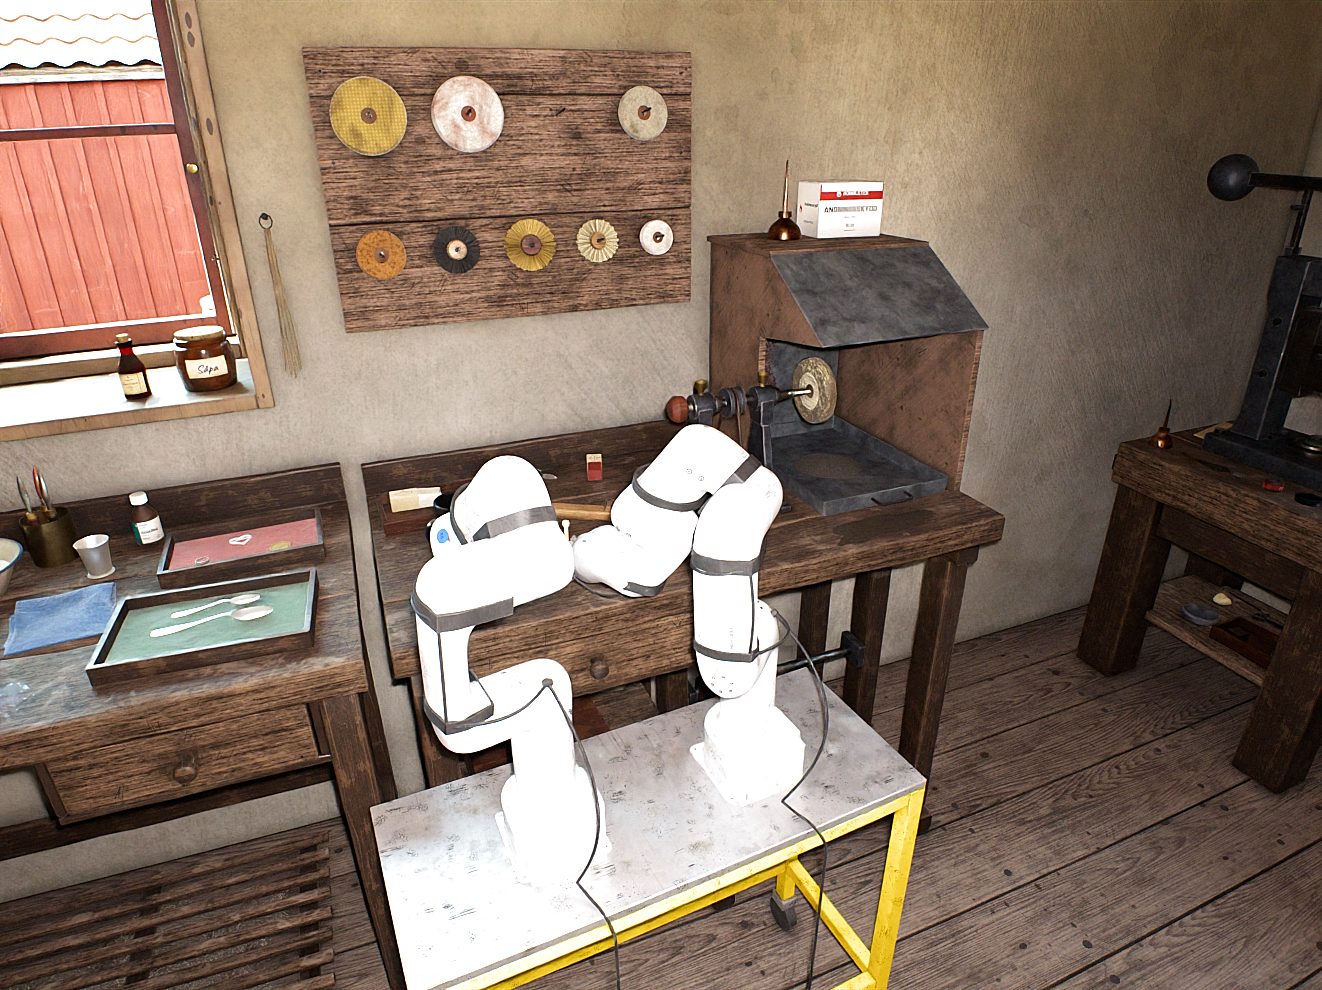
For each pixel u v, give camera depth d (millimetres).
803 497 1606
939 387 1626
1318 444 1991
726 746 1140
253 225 1415
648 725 1293
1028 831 1900
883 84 1767
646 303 1736
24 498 1353
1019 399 2301
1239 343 2596
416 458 1666
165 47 1553
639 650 1347
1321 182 1881
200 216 1692
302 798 1909
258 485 1564
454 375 1659
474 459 1715
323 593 1305
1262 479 1987
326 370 1559
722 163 1700
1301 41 2195
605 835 1066
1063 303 2224
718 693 1018
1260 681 2062
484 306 1606
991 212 2012
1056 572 2679
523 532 857
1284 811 1924
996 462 2363
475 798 1151
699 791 1161
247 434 1548
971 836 1891
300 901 1703
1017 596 2647
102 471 1472
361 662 1144
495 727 924
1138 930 1644
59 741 1017
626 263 1683
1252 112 2225
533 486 880
